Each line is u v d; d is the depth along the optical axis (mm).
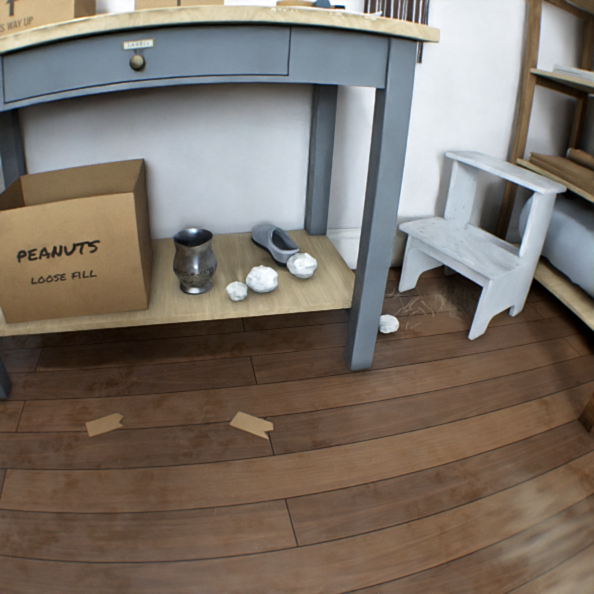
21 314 920
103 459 829
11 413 894
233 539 704
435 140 1434
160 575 620
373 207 893
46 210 813
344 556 683
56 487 743
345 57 711
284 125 1301
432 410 1015
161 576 619
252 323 1299
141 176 1037
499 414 999
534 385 1092
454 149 1467
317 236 1428
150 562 640
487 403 1035
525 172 1226
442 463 872
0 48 503
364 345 1095
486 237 1473
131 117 1169
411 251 1423
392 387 1085
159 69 652
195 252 1015
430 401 1043
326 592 618
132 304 996
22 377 1010
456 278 1618
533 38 1179
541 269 1478
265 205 1439
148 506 746
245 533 718
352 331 1093
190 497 777
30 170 1160
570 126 1500
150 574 618
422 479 837
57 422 897
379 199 882
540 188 1081
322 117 1219
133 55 624
